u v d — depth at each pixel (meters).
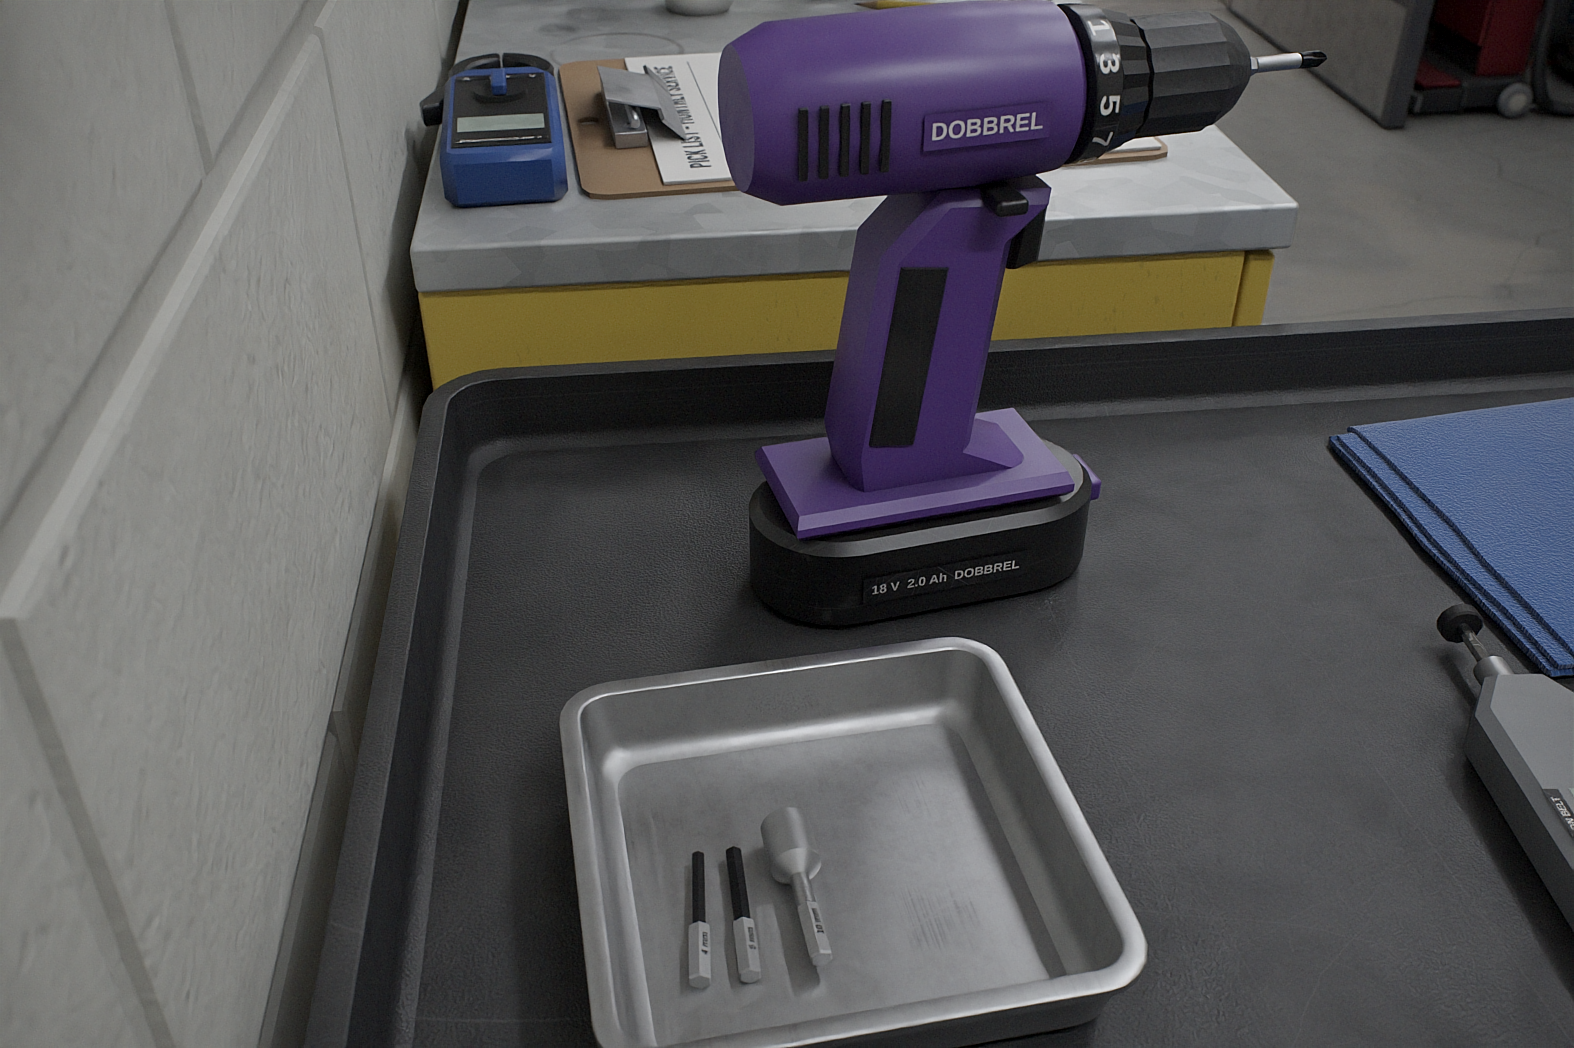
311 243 0.558
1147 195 0.748
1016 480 0.573
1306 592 0.601
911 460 0.563
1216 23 0.510
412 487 0.604
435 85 0.970
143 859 0.338
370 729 0.482
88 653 0.314
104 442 0.336
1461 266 2.821
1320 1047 0.421
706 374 0.694
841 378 0.559
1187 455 0.690
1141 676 0.557
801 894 0.450
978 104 0.477
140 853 0.337
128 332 0.365
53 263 0.311
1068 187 0.758
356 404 0.624
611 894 0.456
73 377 0.318
